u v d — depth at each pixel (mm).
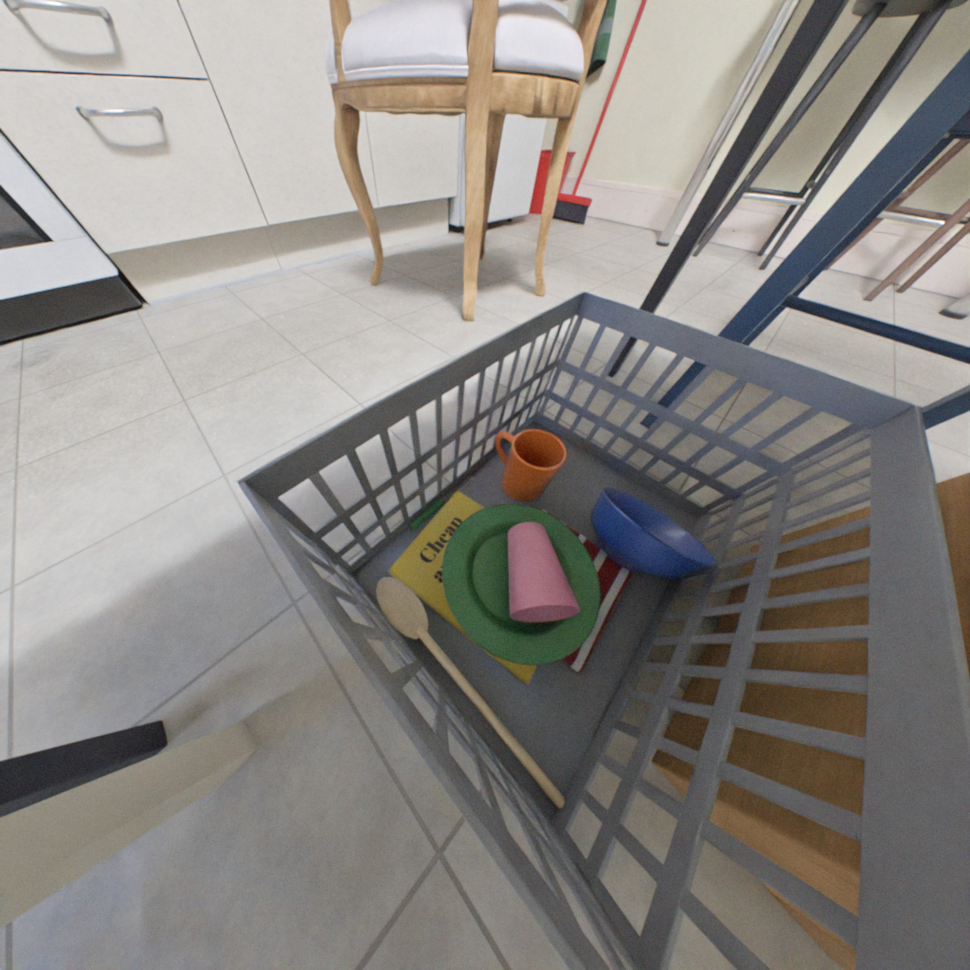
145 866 217
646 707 283
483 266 1103
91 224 665
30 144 555
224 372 638
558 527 346
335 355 683
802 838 146
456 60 455
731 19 1059
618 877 217
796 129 1096
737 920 204
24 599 337
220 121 699
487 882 215
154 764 182
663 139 1365
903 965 77
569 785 244
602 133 1508
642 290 983
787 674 161
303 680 295
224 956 193
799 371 249
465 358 246
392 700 101
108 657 303
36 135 554
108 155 623
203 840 226
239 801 240
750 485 335
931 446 524
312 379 622
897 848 91
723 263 1213
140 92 601
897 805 97
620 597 344
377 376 630
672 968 192
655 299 496
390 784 249
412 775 252
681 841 145
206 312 831
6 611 328
